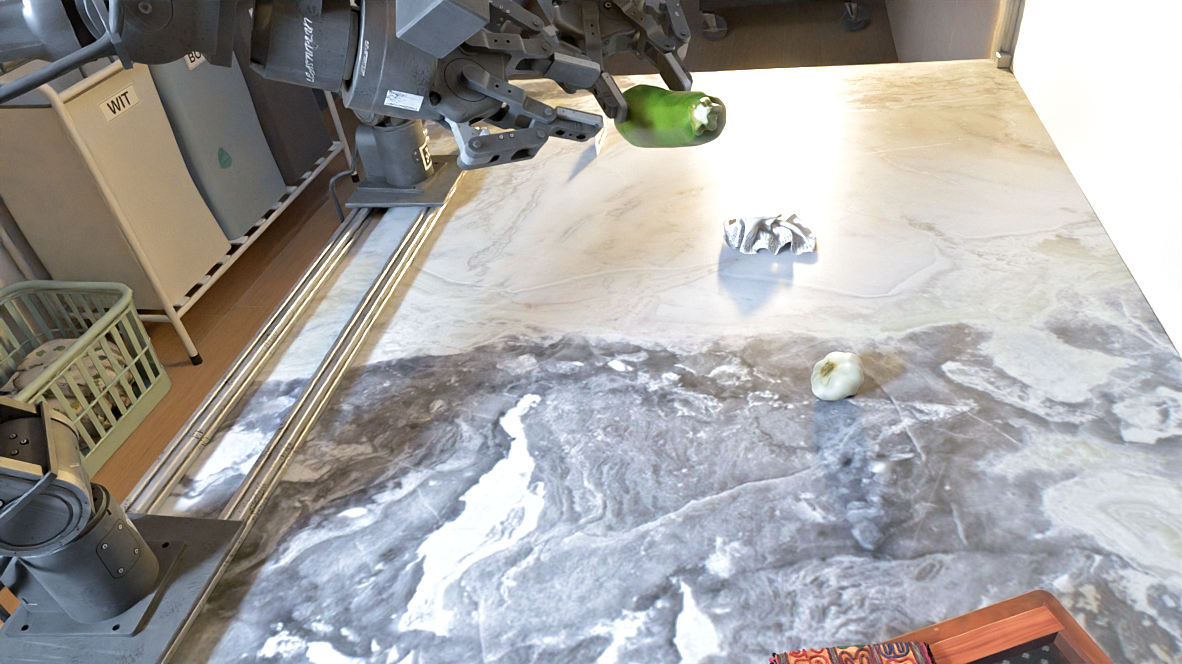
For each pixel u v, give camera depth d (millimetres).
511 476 698
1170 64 756
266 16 467
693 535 630
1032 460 652
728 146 1142
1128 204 833
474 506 677
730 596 585
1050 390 710
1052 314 788
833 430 700
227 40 462
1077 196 944
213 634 608
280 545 667
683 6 4195
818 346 788
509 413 761
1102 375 717
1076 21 985
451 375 814
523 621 587
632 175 1106
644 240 973
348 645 588
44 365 1995
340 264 1005
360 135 1070
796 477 664
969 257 875
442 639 583
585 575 612
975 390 719
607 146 1185
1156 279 771
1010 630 497
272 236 2744
